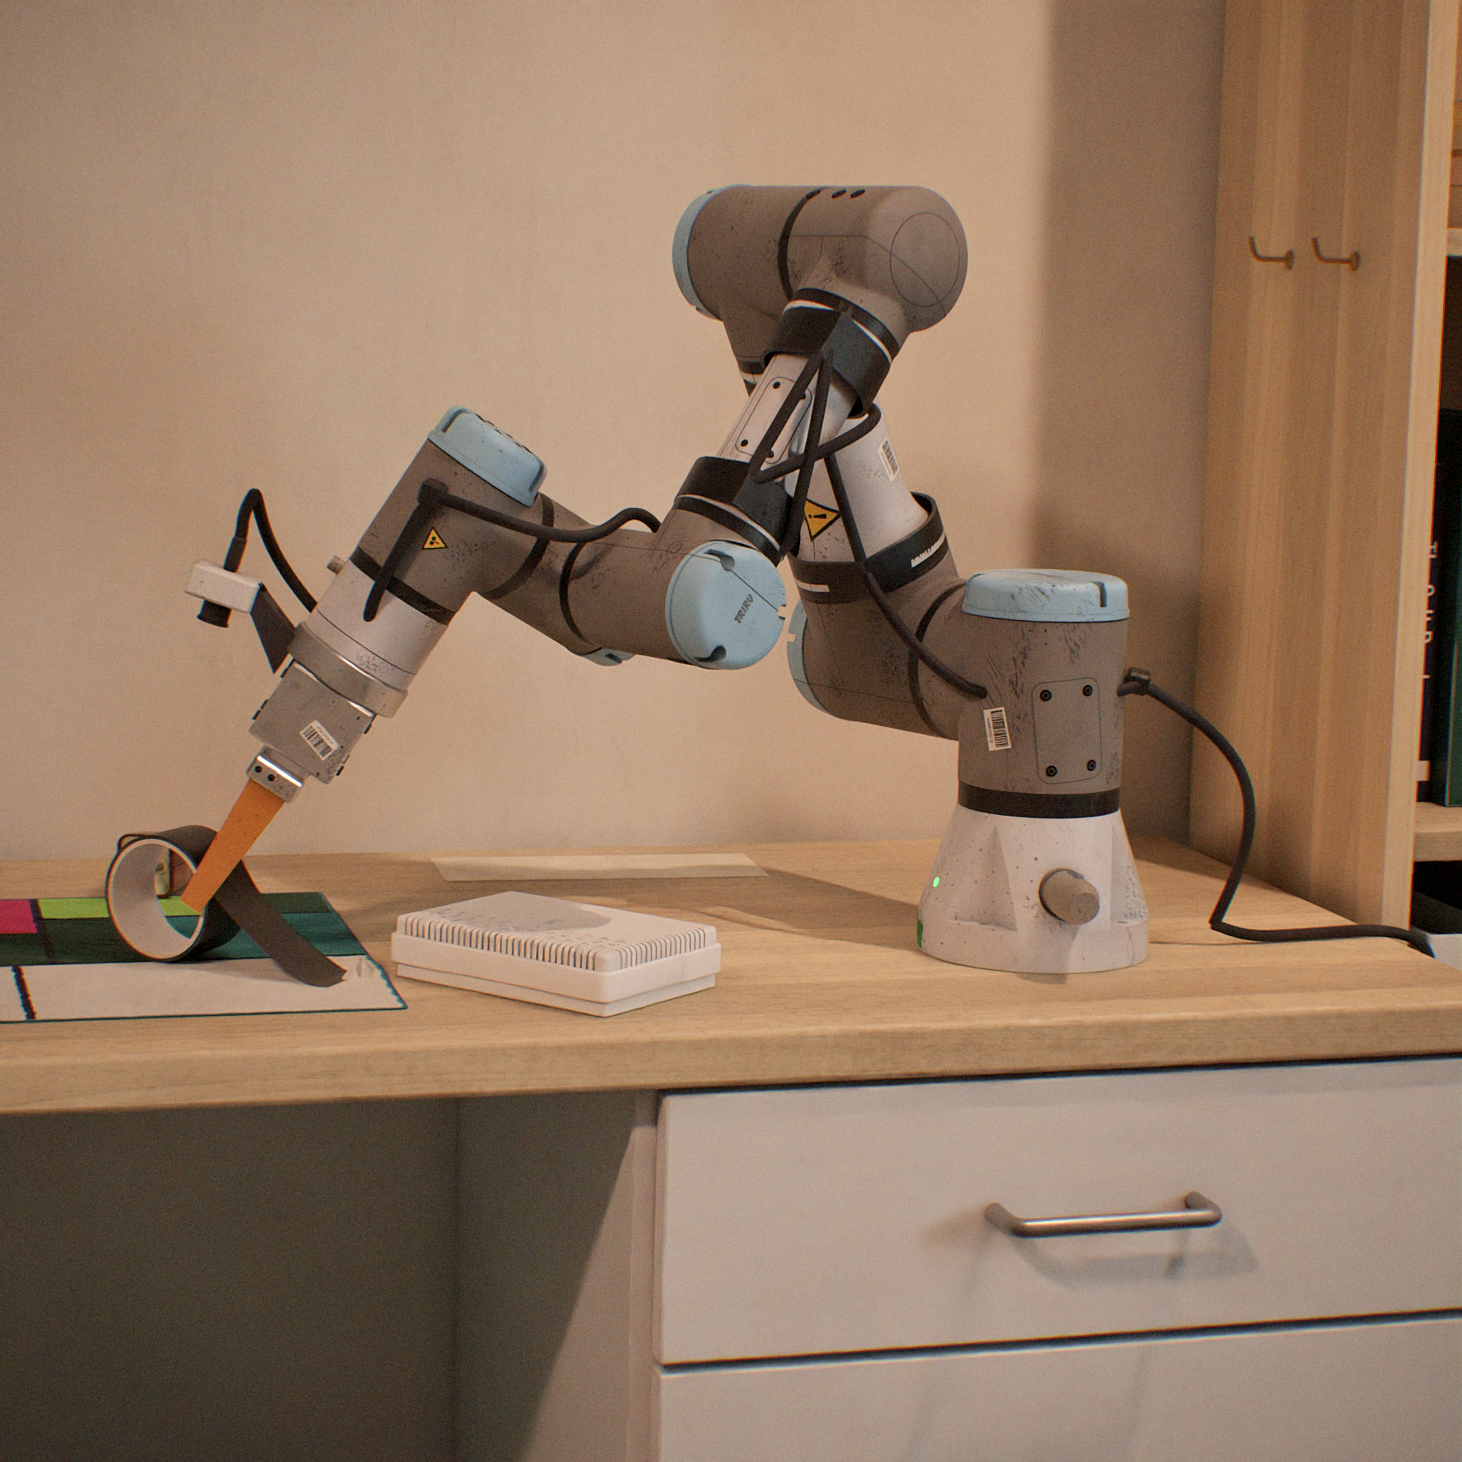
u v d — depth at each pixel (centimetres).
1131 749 218.1
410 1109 205.2
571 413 204.4
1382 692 190.5
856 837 213.6
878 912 188.5
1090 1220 162.1
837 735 212.3
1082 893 169.7
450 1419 208.9
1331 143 195.9
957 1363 165.0
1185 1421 169.0
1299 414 200.8
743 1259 161.0
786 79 205.1
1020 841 174.1
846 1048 160.3
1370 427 191.5
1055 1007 165.6
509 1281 190.8
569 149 202.0
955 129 208.6
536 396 203.6
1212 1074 166.5
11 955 170.4
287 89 196.8
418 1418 208.3
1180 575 217.2
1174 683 218.2
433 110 199.3
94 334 195.7
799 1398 162.9
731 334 177.6
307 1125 203.5
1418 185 185.3
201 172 196.1
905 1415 164.6
